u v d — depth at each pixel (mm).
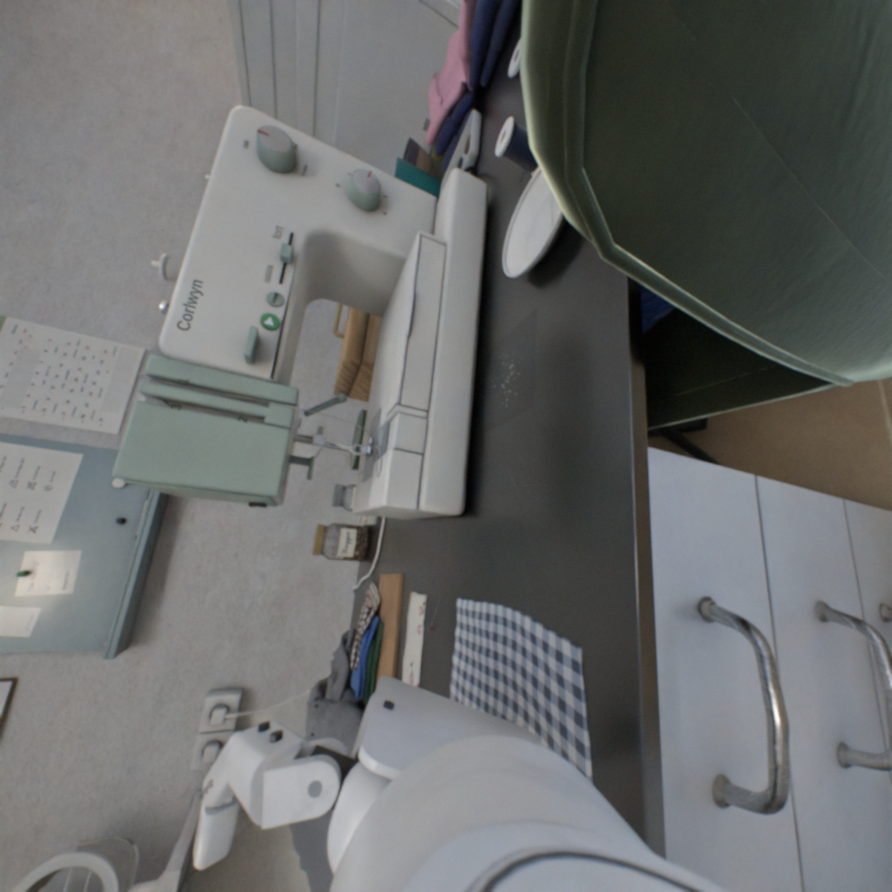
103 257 939
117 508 850
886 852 333
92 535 823
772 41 112
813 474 652
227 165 347
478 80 522
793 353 221
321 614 998
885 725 373
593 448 204
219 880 816
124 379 906
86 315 902
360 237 394
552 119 115
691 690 269
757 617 318
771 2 106
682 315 406
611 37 102
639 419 185
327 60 855
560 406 239
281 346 339
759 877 263
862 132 137
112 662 808
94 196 955
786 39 113
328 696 629
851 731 345
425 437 333
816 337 212
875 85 130
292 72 883
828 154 138
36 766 734
